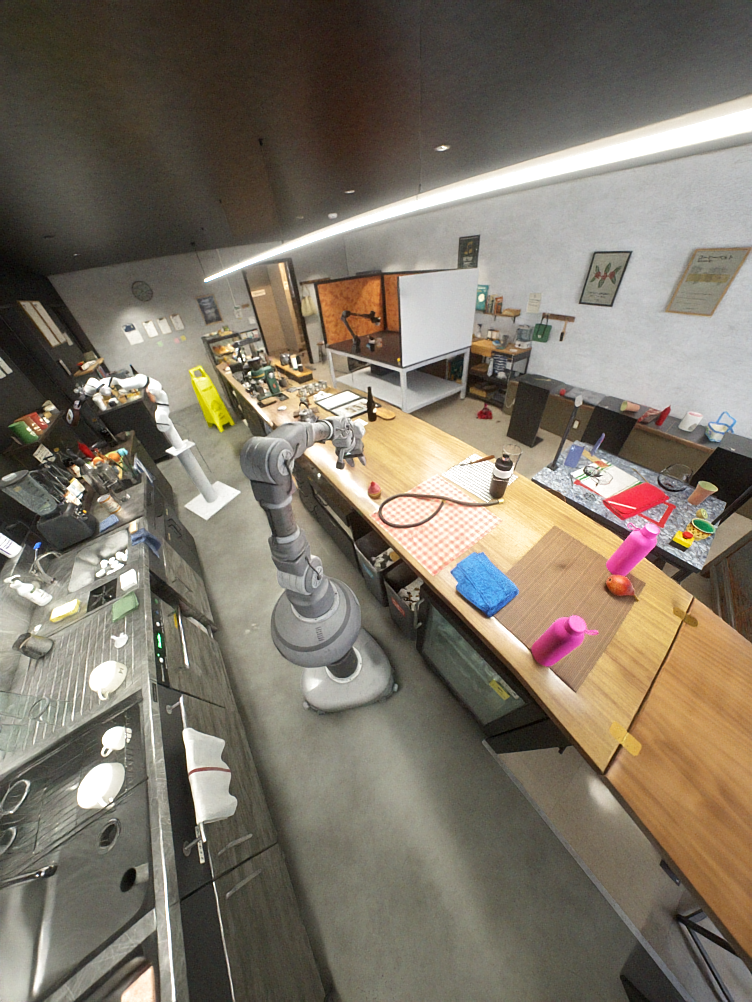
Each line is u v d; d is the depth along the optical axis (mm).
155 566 1358
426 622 1185
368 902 921
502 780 1149
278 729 1386
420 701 1434
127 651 936
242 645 1746
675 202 1853
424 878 954
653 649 694
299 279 5171
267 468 545
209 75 720
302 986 668
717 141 1458
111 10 497
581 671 681
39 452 1696
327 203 2489
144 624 1010
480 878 938
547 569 920
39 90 648
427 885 940
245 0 527
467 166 1808
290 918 789
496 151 1560
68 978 433
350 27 629
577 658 706
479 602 846
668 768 519
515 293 3209
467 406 3948
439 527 1117
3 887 489
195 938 510
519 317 3318
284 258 4820
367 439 1667
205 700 1127
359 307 4242
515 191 2635
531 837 1002
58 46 546
